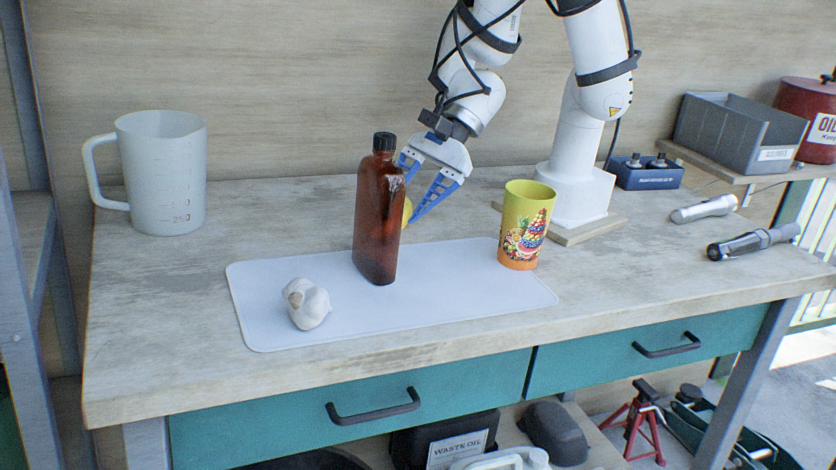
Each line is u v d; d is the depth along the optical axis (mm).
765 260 1125
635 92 1470
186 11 1016
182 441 775
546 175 1126
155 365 699
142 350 718
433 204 1043
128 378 676
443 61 1061
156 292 823
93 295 802
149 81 1042
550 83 1363
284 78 1129
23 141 1006
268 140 1170
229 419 789
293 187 1174
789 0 1529
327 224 1055
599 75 934
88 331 737
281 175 1213
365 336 790
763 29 1539
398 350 778
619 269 1030
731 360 2263
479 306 877
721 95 1565
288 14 1081
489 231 1102
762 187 1827
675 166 1408
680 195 1373
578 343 998
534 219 934
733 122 1398
